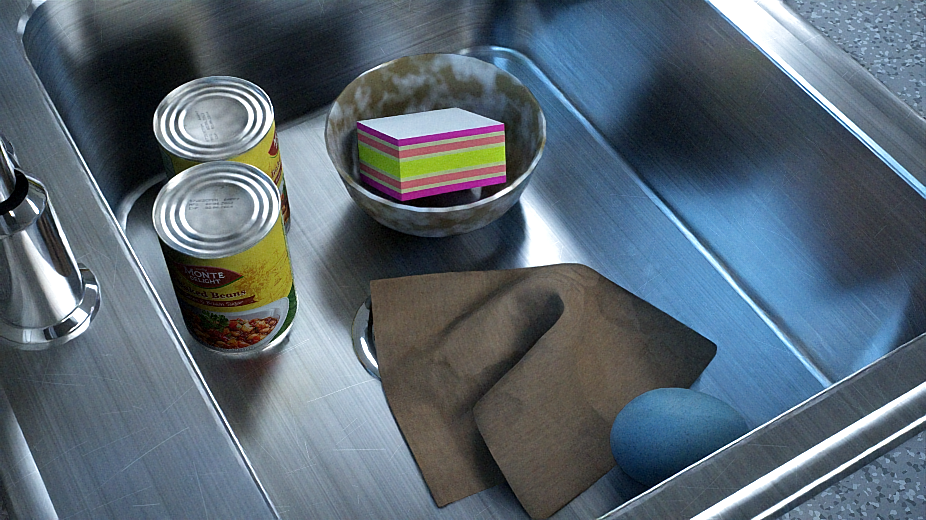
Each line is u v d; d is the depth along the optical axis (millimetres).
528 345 756
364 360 771
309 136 897
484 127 791
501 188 843
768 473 530
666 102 808
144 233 839
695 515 517
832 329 742
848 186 682
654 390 703
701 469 531
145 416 547
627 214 850
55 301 559
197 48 820
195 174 738
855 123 664
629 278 814
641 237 837
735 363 772
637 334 783
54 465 532
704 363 770
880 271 685
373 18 885
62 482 527
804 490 524
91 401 552
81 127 794
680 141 810
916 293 664
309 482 719
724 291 808
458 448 731
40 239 530
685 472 531
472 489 715
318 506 709
